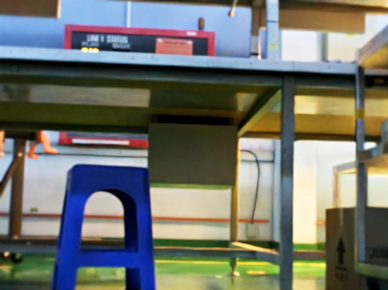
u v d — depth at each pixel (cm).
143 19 523.2
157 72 202.3
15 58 193.3
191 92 238.4
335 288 231.4
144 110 279.3
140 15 523.3
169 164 285.9
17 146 381.8
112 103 264.8
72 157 500.6
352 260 214.4
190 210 503.5
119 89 236.4
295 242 480.5
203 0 278.6
